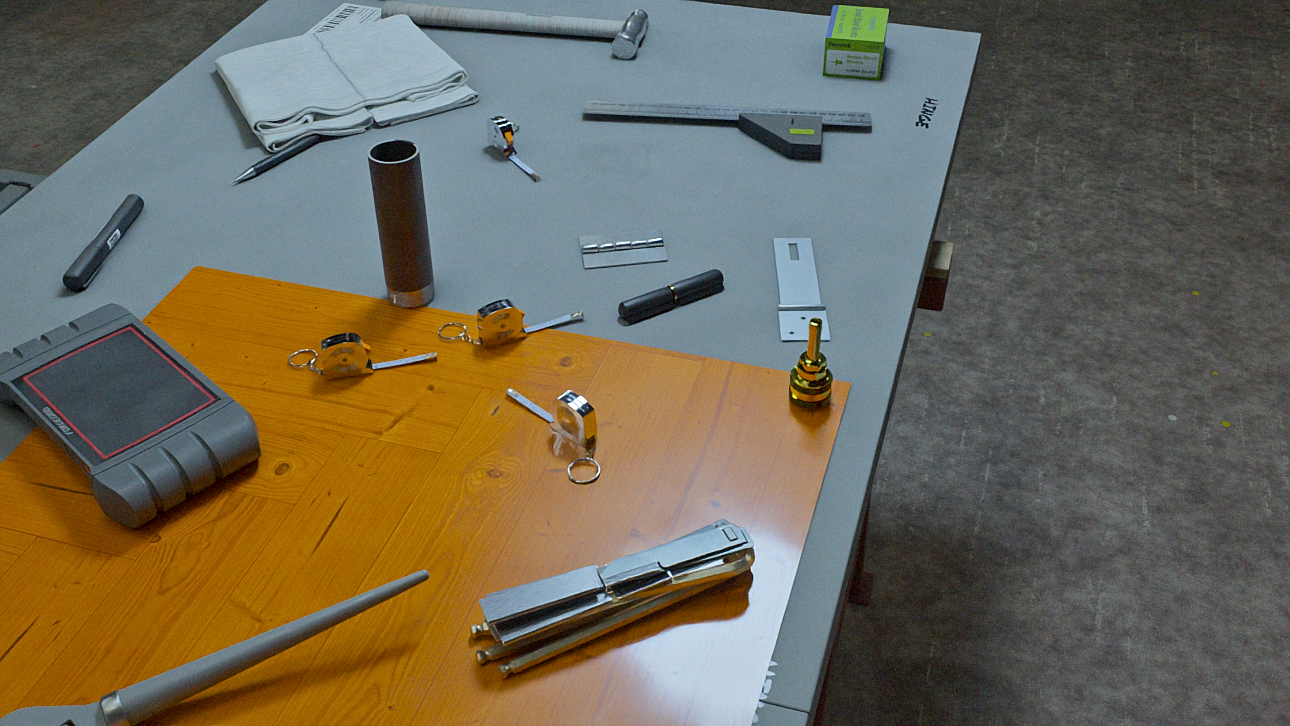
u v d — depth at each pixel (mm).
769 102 1409
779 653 842
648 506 944
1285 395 2226
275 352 1091
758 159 1318
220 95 1446
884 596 1904
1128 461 2110
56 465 990
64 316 1137
